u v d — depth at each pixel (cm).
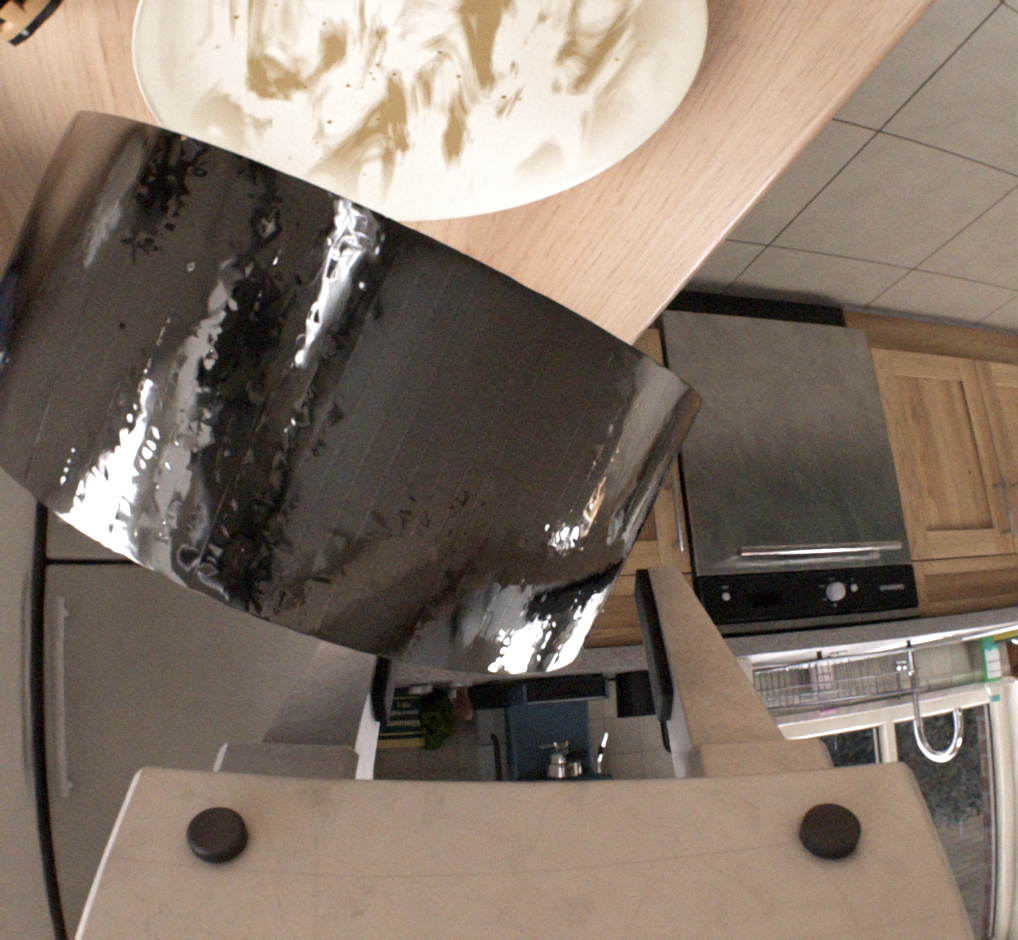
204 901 6.8
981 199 164.7
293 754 10.2
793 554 175.6
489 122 32.0
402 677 149.9
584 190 38.2
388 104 30.5
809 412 193.6
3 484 120.3
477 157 33.7
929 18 111.3
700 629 13.0
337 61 27.8
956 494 202.3
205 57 25.9
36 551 138.8
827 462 191.0
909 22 27.0
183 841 7.4
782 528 182.6
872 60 29.4
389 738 175.5
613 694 222.6
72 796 126.1
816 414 194.0
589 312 50.5
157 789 8.0
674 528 176.9
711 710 11.2
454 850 7.5
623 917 6.8
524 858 7.4
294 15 25.2
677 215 40.7
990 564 198.4
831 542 185.1
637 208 39.9
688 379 187.0
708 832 7.6
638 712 181.4
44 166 31.1
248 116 29.5
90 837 124.9
